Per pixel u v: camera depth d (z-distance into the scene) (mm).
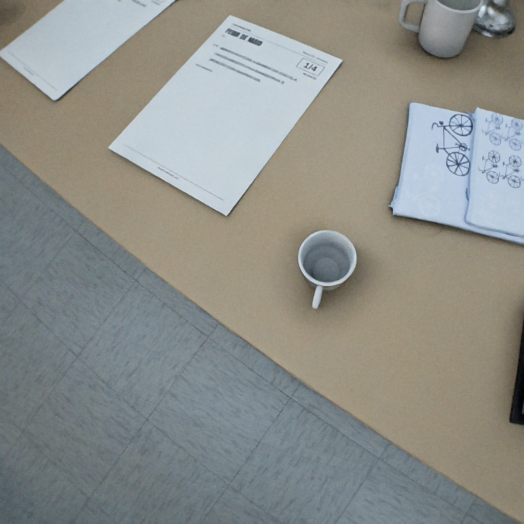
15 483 1061
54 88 598
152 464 1097
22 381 1166
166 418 1142
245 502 1067
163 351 1207
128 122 576
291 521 1051
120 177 545
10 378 1168
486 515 1048
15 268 1291
